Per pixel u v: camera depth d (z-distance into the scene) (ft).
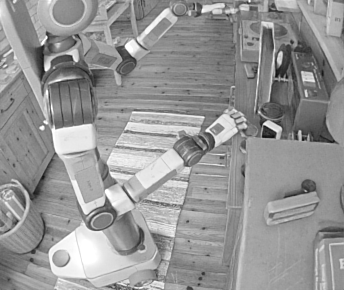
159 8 13.875
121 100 8.422
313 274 1.119
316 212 1.358
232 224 3.185
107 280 4.258
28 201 4.954
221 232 5.206
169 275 4.712
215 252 4.932
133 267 4.222
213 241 5.099
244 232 1.349
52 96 1.717
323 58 3.996
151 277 4.339
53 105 1.712
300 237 1.276
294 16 6.034
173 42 10.762
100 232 4.644
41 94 2.042
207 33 11.101
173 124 7.418
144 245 4.406
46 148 6.526
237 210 2.950
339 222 1.287
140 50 3.640
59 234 5.474
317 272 1.072
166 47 10.514
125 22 12.933
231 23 11.698
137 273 4.356
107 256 4.317
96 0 1.768
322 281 0.992
